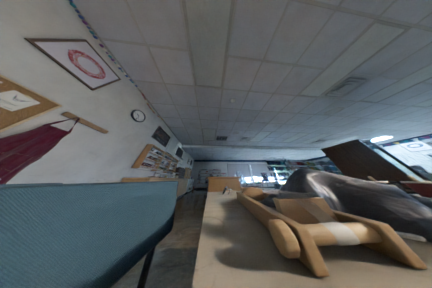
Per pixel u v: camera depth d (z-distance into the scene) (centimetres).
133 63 145.9
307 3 98.5
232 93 200.3
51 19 85.1
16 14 70.3
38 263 9.7
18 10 70.9
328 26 113.9
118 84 147.5
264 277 6.5
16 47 71.0
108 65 130.5
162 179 213.9
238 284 6.1
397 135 424.4
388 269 6.9
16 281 8.6
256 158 848.5
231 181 224.1
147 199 23.9
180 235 115.0
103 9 99.7
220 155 715.8
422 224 10.2
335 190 17.6
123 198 18.7
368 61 149.4
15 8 69.8
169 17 105.3
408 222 10.7
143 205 22.5
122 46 127.3
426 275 6.4
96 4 96.8
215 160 867.1
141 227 20.8
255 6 99.7
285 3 98.3
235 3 97.6
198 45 128.1
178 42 124.6
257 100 219.2
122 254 16.5
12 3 68.7
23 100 74.1
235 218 16.3
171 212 31.8
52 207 11.2
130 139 175.1
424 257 7.8
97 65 118.9
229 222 14.9
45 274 9.9
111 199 16.8
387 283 6.0
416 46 133.1
